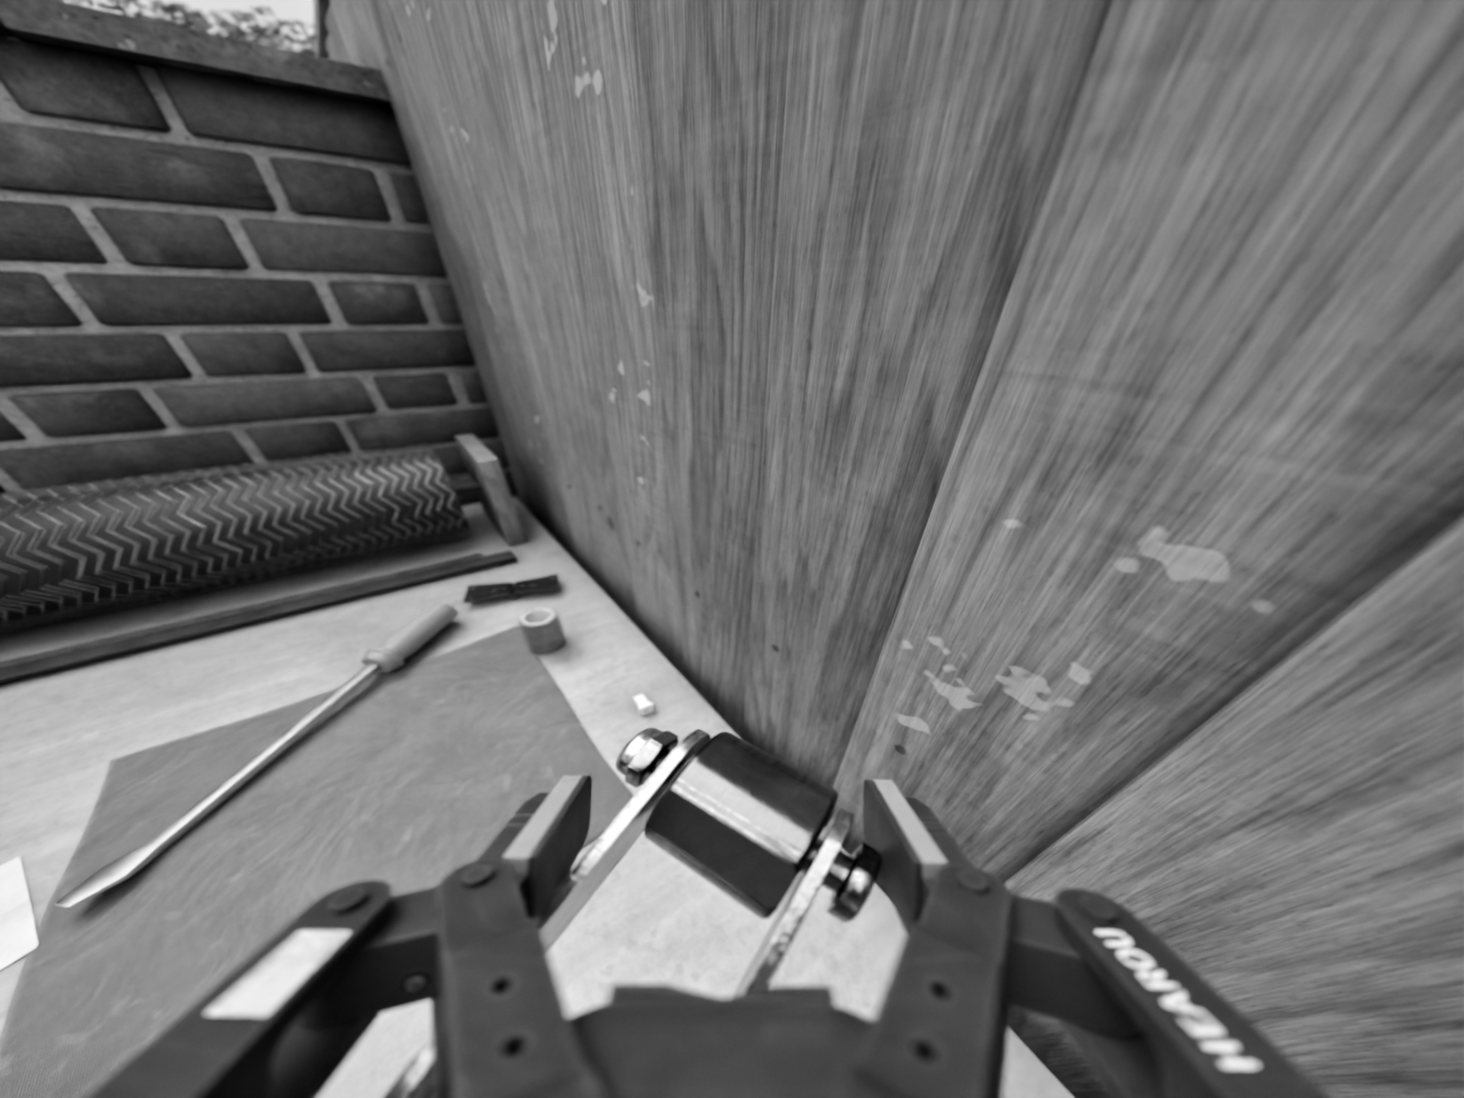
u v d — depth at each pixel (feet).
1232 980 0.505
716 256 0.714
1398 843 0.356
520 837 0.330
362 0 1.603
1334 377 0.305
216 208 1.783
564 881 0.350
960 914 0.264
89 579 1.525
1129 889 0.551
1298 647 0.373
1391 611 0.308
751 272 0.679
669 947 0.876
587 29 0.747
